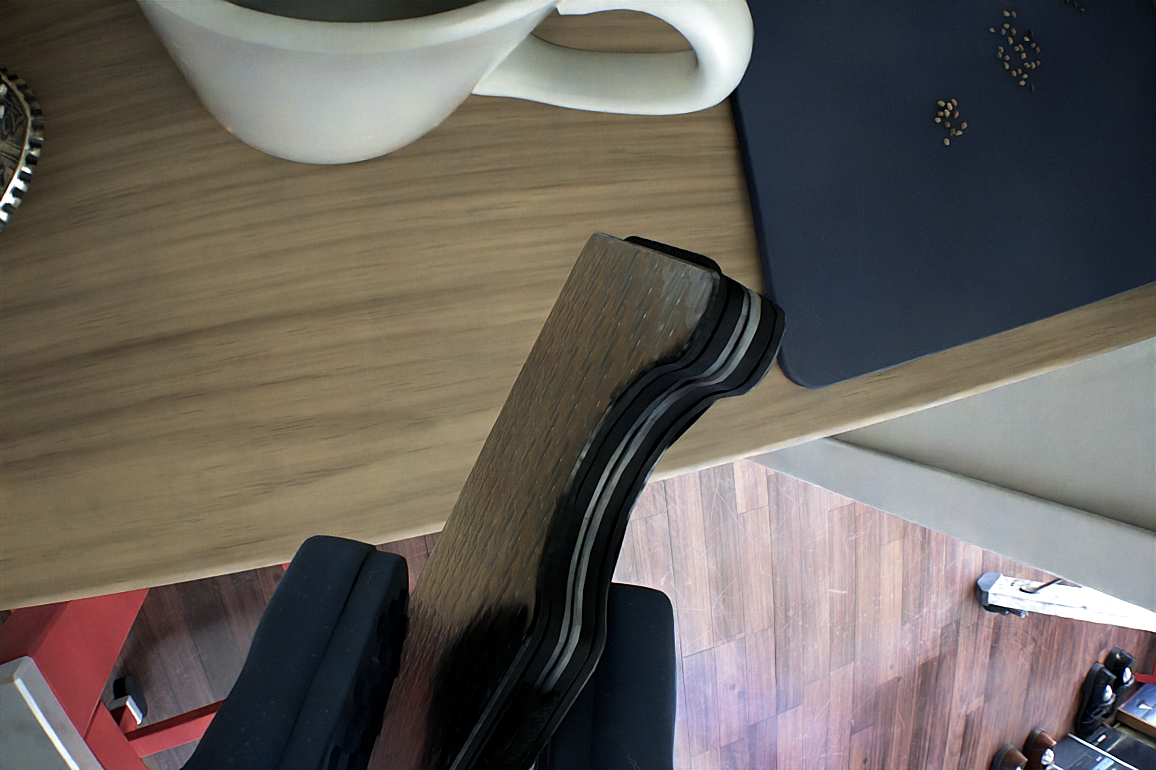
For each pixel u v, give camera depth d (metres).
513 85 0.157
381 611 0.070
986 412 0.546
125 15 0.144
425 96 0.113
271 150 0.151
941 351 0.228
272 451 0.171
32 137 0.138
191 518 0.166
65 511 0.155
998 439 0.537
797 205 0.203
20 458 0.149
